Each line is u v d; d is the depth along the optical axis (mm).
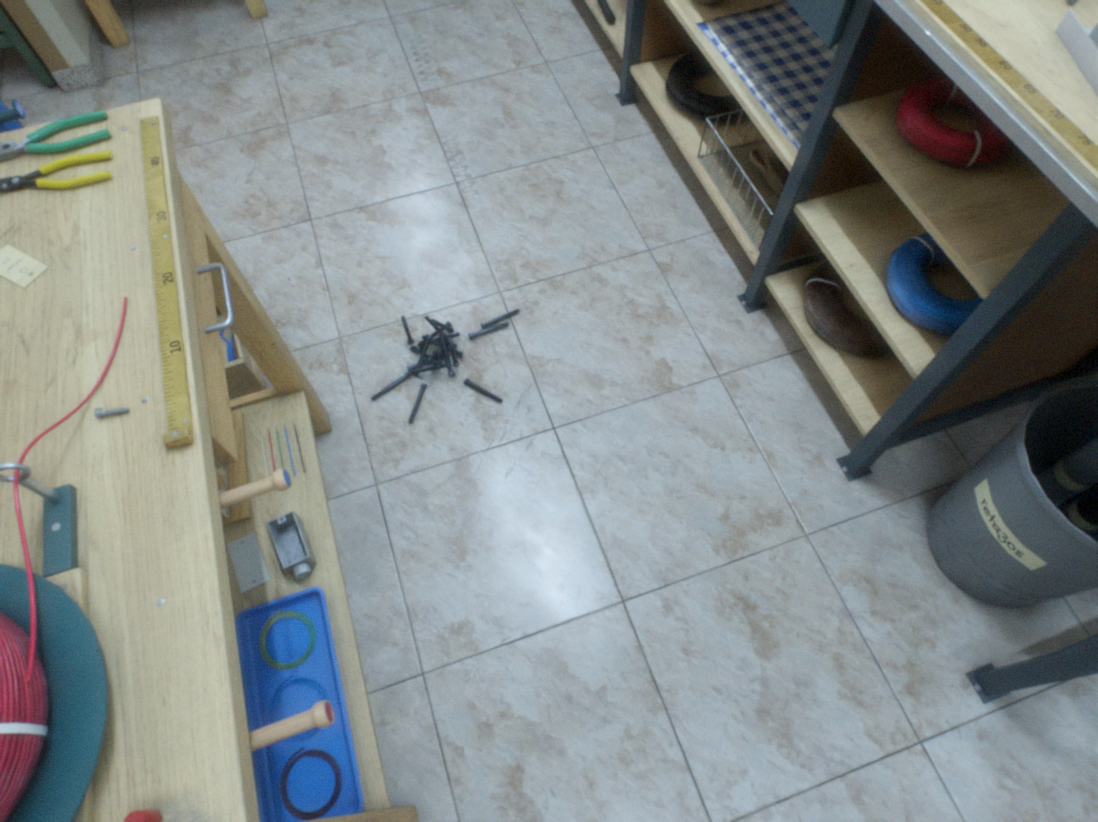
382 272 1875
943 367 1182
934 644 1391
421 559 1491
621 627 1417
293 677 1187
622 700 1350
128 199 845
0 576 587
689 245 1904
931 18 948
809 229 1451
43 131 892
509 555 1493
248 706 1147
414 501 1556
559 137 2120
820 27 1199
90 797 532
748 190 1679
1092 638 1285
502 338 1765
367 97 2223
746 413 1650
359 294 1840
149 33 2404
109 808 533
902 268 1310
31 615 545
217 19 2436
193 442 683
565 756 1305
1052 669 1150
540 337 1765
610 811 1261
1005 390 1512
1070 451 1361
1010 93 869
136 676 579
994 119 887
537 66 2285
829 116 1280
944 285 1362
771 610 1428
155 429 691
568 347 1749
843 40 1177
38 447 684
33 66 2196
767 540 1500
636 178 2031
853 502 1539
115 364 729
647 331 1768
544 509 1542
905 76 1305
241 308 1212
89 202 843
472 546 1504
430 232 1942
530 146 2102
